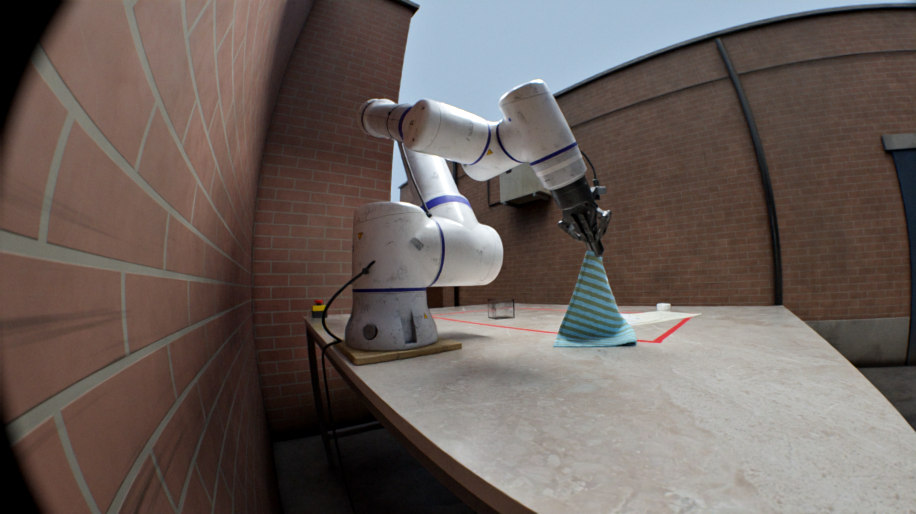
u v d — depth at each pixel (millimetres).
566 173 478
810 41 1222
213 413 310
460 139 470
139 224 127
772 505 77
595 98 3459
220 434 317
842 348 1393
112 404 69
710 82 2284
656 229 2986
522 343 607
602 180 3484
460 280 651
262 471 627
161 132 135
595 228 553
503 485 152
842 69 1045
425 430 228
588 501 128
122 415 77
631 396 276
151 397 127
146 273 145
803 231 1758
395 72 1927
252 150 824
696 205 2620
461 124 460
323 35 1475
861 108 1013
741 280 2276
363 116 749
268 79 741
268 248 1363
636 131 3077
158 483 91
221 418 351
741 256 2274
